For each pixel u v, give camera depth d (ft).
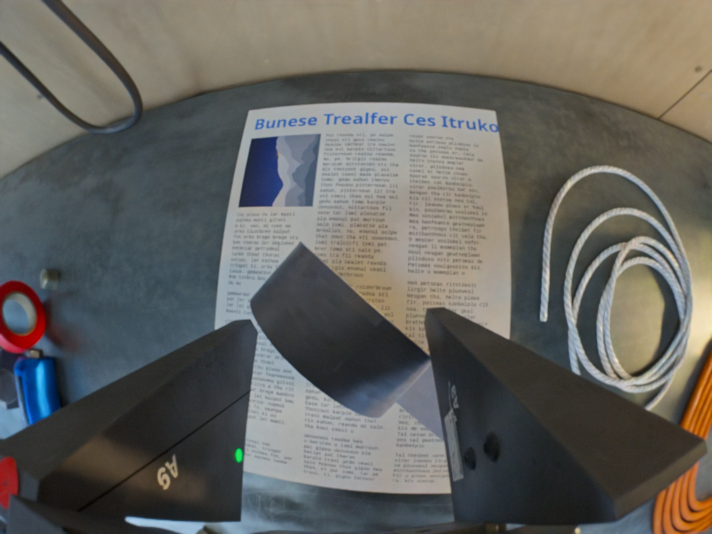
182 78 0.644
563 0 0.351
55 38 0.344
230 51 0.579
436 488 0.476
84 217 0.658
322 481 0.500
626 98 0.558
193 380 0.216
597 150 0.540
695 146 0.505
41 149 0.783
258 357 0.547
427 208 0.557
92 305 0.612
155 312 0.586
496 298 0.520
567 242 0.522
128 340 0.585
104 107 0.677
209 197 0.611
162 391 0.172
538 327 0.506
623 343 0.476
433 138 0.577
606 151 0.538
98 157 0.688
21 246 0.700
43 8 0.244
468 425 0.211
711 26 0.182
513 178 0.551
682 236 0.484
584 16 0.368
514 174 0.552
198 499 0.177
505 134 0.567
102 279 0.618
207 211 0.606
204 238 0.597
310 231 0.572
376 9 0.478
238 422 0.286
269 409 0.531
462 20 0.481
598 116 0.552
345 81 0.622
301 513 0.493
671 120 0.551
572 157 0.545
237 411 0.289
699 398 0.397
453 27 0.505
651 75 0.433
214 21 0.476
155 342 0.576
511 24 0.460
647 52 0.373
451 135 0.574
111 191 0.656
